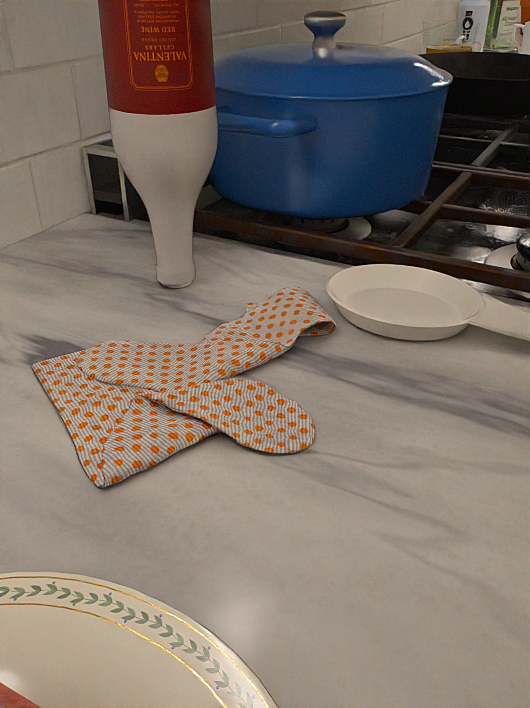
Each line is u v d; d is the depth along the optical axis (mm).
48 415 412
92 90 690
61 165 678
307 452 383
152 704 234
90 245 648
